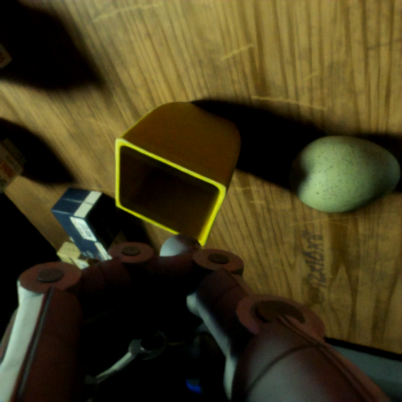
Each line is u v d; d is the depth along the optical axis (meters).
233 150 0.267
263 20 0.242
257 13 0.240
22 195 0.585
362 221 0.342
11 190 0.587
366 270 0.393
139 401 2.359
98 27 0.295
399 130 0.262
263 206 0.380
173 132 0.266
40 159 0.481
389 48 0.225
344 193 0.249
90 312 0.105
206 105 0.311
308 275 0.442
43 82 0.368
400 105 0.248
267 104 0.288
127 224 0.522
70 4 0.289
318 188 0.255
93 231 0.478
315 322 0.087
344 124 0.275
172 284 0.116
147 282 0.115
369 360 0.669
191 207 0.326
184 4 0.254
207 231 0.289
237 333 0.085
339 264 0.403
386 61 0.231
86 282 0.103
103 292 0.106
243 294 0.099
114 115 0.364
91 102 0.363
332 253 0.394
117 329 0.119
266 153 0.325
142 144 0.250
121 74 0.322
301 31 0.238
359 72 0.243
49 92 0.376
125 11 0.275
